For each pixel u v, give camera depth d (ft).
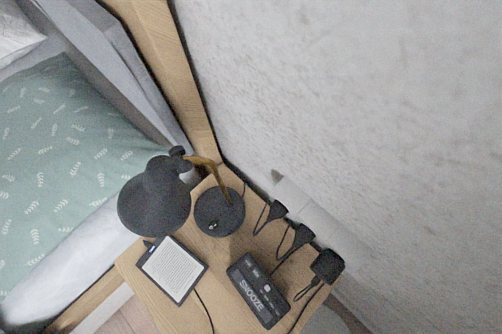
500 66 0.360
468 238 0.668
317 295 1.754
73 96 2.268
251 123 1.268
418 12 0.391
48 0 1.421
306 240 1.368
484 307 0.842
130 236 2.372
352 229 1.254
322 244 1.395
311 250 1.885
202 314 1.734
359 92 0.597
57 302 2.169
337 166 0.925
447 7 0.359
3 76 2.973
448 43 0.390
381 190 0.819
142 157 2.162
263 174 1.791
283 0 0.572
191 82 1.248
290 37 0.639
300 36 0.611
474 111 0.432
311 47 0.610
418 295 1.215
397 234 0.944
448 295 0.981
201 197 2.031
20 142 2.033
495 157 0.460
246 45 0.812
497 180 0.489
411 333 1.834
